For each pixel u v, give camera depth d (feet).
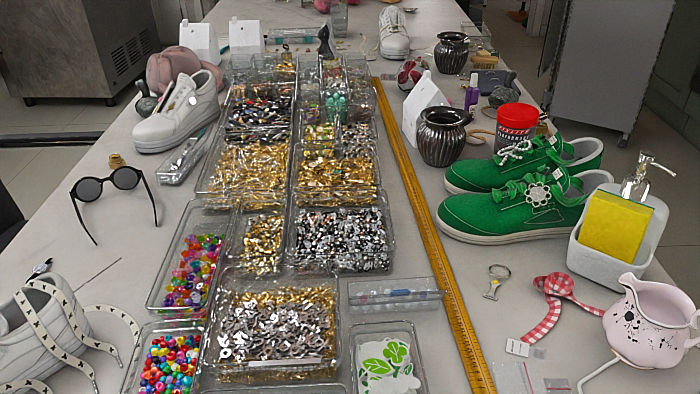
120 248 2.427
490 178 2.636
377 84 4.059
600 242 2.067
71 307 1.786
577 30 7.562
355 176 2.828
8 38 9.006
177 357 1.802
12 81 9.534
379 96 3.854
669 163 7.655
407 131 3.285
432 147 2.871
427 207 2.625
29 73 9.404
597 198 1.995
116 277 2.256
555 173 2.347
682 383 1.737
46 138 3.950
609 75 7.637
